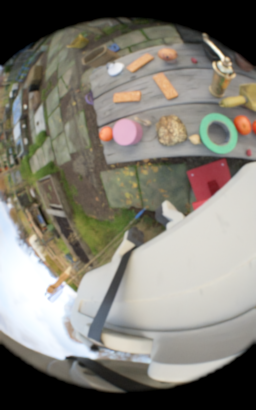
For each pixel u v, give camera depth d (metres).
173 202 1.331
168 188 1.284
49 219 4.613
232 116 0.189
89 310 0.066
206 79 0.156
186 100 0.249
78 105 1.262
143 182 1.415
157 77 0.229
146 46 0.380
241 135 0.204
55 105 1.440
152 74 0.237
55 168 2.310
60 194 2.318
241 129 0.173
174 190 1.256
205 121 0.229
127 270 0.067
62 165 2.130
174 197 1.296
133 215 1.556
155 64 0.198
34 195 4.105
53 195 2.549
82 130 1.469
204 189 1.051
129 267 0.068
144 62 0.199
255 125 0.131
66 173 2.175
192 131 0.301
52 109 1.524
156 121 0.343
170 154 0.384
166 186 1.286
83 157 1.722
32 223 4.168
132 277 0.059
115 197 1.775
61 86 1.146
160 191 1.352
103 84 0.330
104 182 1.744
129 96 0.317
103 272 0.091
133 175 1.438
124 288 0.057
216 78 0.093
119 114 0.392
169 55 0.124
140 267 0.060
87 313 0.065
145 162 1.278
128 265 0.070
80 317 0.062
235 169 0.776
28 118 2.142
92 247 3.160
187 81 0.199
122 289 0.057
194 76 0.172
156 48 0.131
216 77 0.089
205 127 0.239
